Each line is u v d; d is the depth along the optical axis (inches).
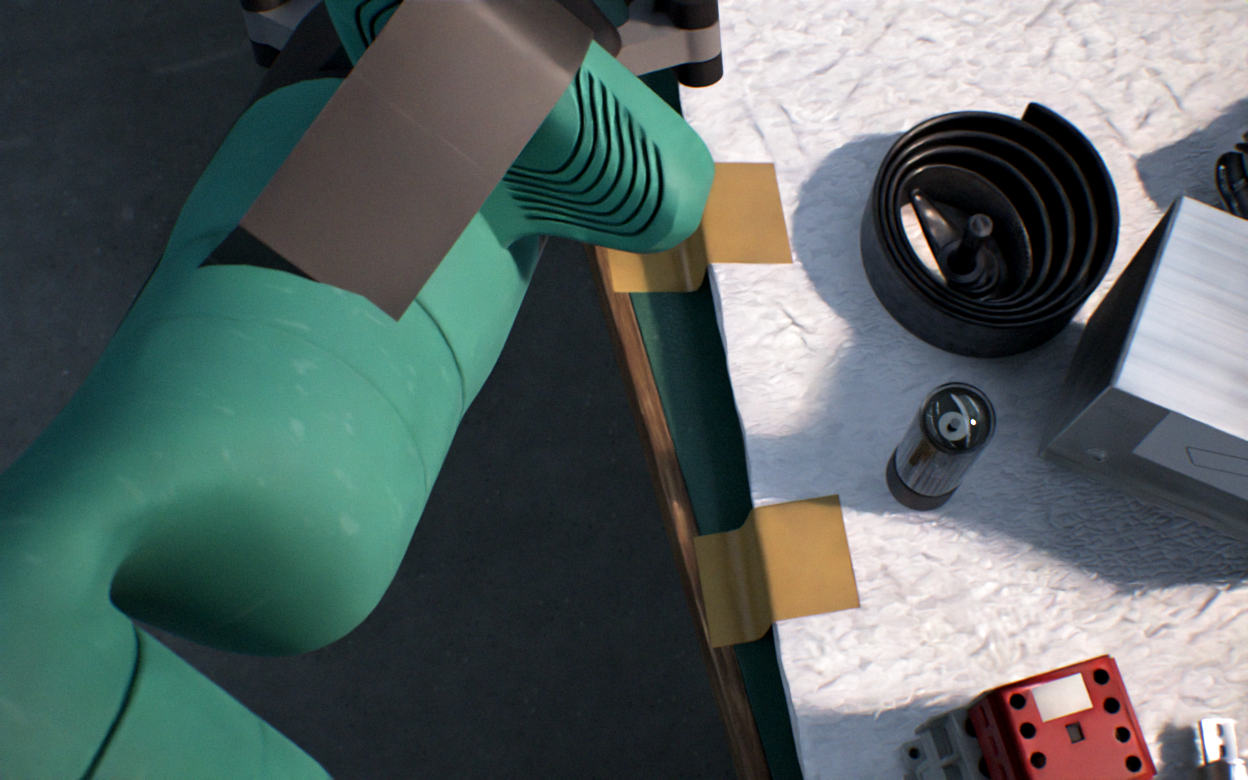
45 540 11.81
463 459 63.10
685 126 15.78
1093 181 31.95
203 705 12.28
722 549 32.10
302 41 17.13
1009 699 25.78
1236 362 26.58
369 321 14.62
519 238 16.54
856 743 29.87
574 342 64.54
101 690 11.60
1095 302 32.38
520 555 62.15
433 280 15.31
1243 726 30.20
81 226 65.19
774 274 32.33
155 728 11.78
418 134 14.71
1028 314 30.62
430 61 14.68
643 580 62.04
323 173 14.51
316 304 14.44
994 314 30.65
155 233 65.22
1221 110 33.62
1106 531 31.14
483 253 15.88
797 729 30.20
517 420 63.60
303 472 13.64
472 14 14.75
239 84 67.12
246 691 60.42
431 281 15.29
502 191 15.79
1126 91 33.65
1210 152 33.35
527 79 14.93
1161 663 30.46
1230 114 33.60
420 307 15.10
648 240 15.76
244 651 14.90
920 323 31.40
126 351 14.20
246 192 15.34
